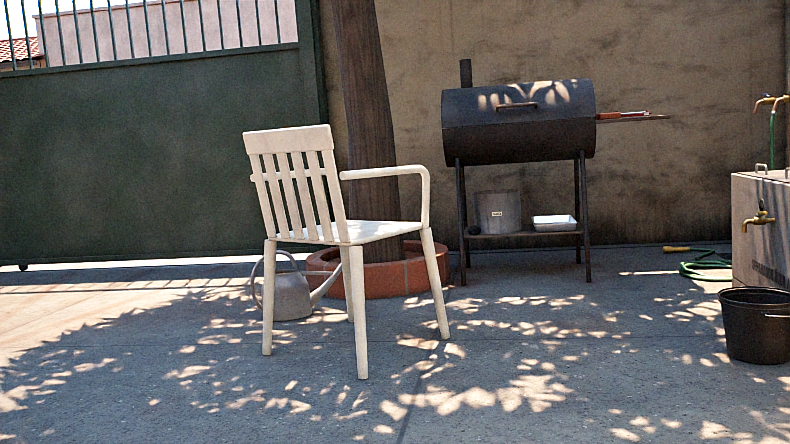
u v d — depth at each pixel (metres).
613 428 1.601
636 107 3.855
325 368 2.173
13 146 4.456
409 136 4.104
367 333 2.530
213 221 4.282
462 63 3.243
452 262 3.796
